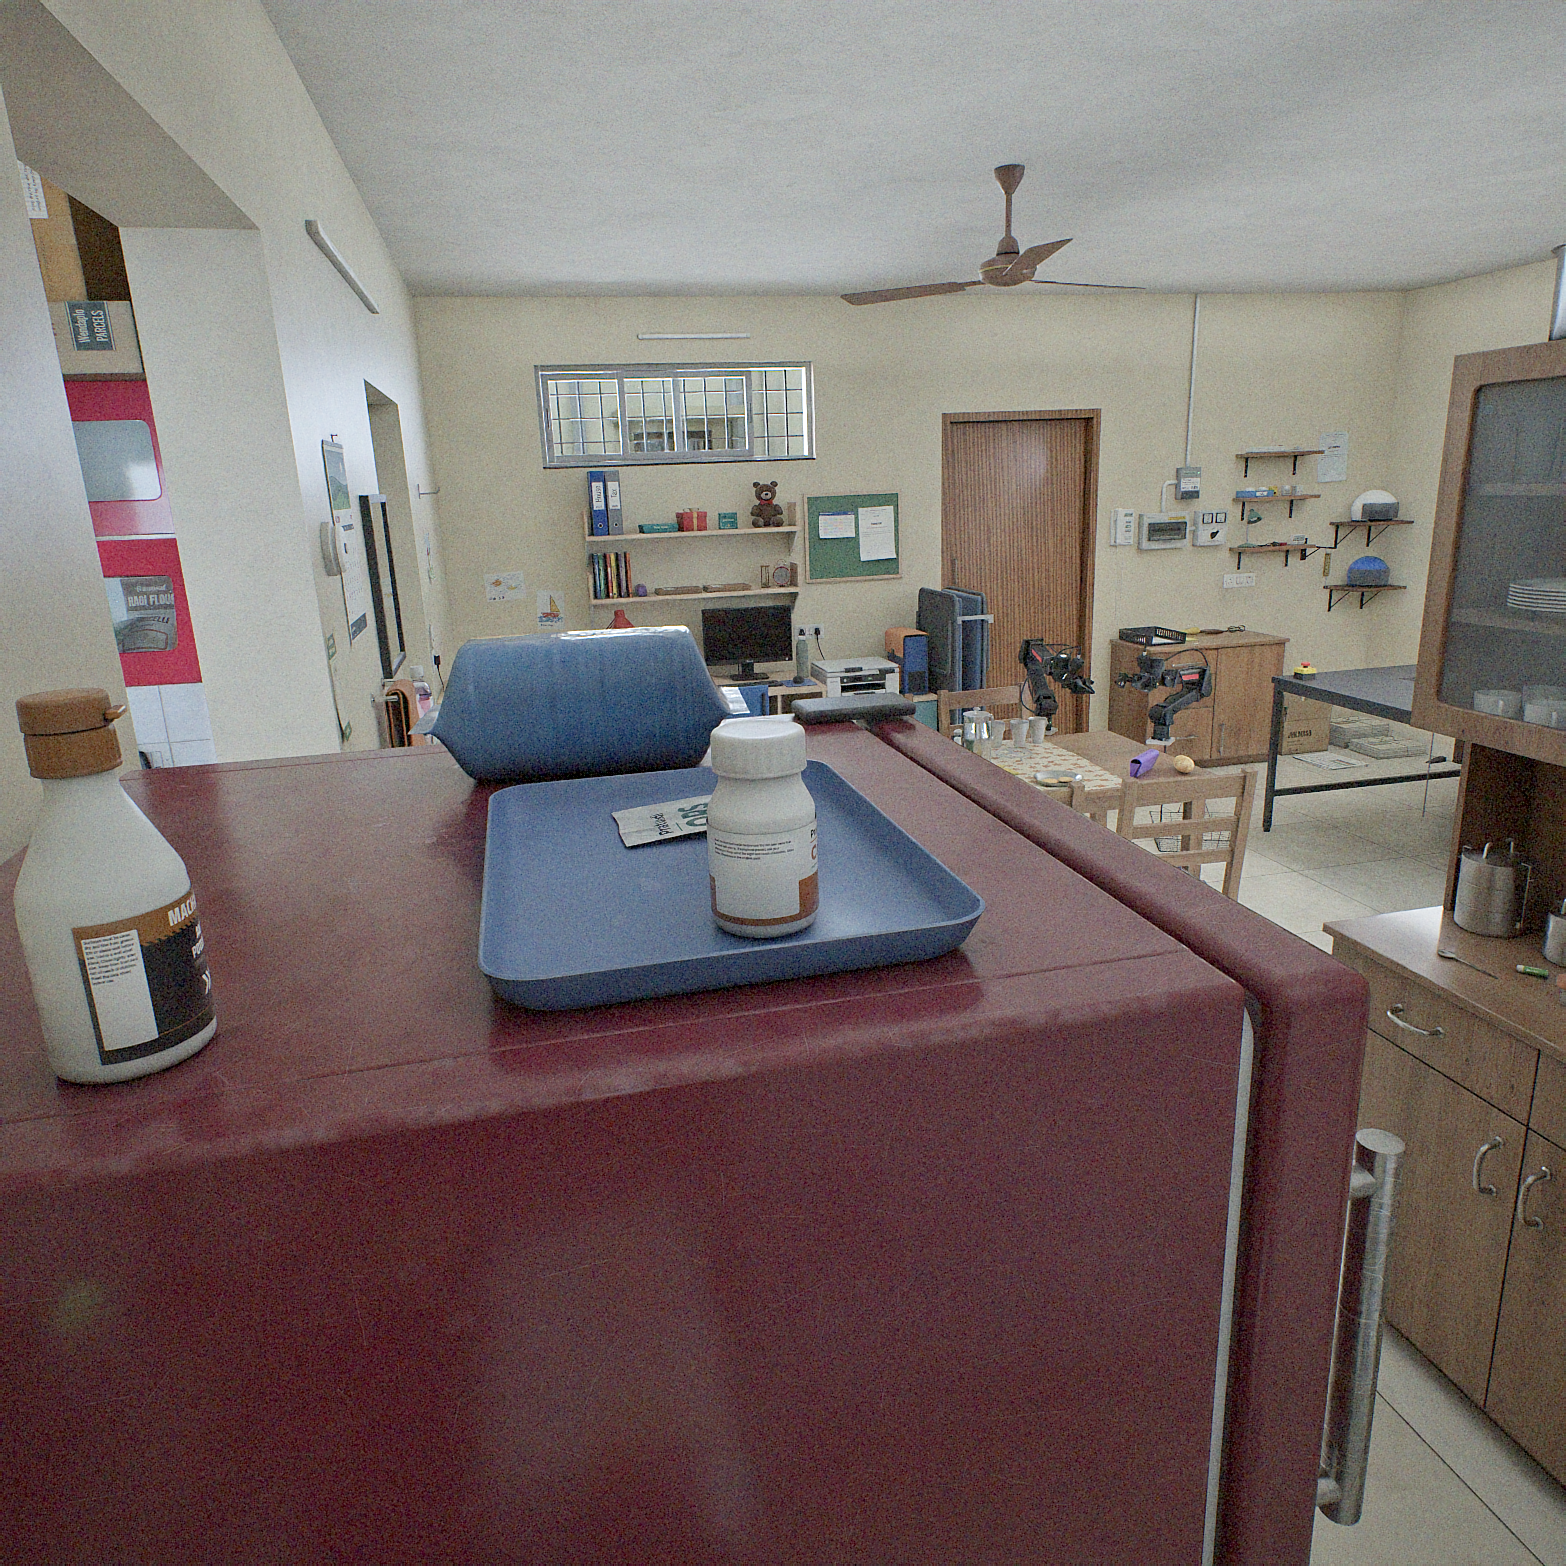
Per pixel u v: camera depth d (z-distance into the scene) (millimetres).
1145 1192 461
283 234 2156
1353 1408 576
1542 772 2332
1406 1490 2018
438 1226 390
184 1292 374
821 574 6306
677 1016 439
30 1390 370
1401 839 5393
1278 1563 538
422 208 3793
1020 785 755
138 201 1735
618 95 2766
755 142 3192
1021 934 504
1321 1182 482
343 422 2695
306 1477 403
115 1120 382
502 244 4391
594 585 5991
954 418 6272
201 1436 389
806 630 6373
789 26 2387
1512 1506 1982
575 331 5699
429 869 622
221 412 1994
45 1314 365
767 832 483
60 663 928
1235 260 5401
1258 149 3487
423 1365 402
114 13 1257
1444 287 6449
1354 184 3996
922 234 4507
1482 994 2026
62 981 391
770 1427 446
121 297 2274
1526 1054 1918
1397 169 3814
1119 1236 463
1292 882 4900
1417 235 4989
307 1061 416
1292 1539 536
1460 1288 2117
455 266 4787
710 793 729
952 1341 457
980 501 6508
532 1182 394
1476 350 6279
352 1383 397
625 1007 449
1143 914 549
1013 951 487
